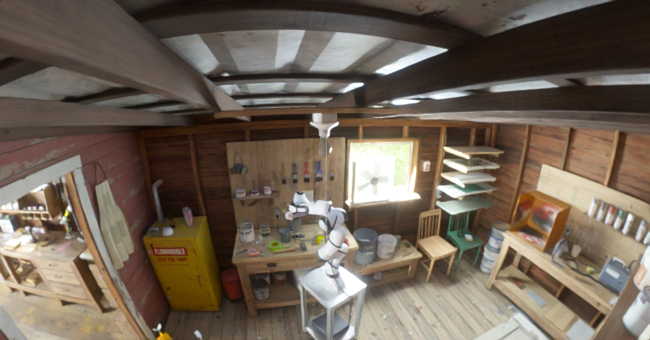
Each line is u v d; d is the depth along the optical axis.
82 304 1.854
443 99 1.253
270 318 2.339
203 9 0.262
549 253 1.793
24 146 0.654
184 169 2.341
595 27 0.141
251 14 0.293
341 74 0.822
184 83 0.456
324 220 1.581
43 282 1.674
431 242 3.025
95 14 0.146
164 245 1.974
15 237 1.532
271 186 2.517
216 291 2.370
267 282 2.407
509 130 2.794
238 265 2.104
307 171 2.533
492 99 0.906
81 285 1.697
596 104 0.437
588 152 1.633
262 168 2.439
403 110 0.944
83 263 1.836
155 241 1.941
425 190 3.137
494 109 0.903
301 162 2.517
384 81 0.743
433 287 2.733
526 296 2.005
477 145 3.159
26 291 1.517
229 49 0.485
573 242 1.736
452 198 3.318
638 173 1.040
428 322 2.195
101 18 0.157
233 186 2.421
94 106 0.714
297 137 2.534
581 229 1.650
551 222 2.049
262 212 2.578
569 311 1.546
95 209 1.300
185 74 0.458
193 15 0.265
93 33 0.151
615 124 0.847
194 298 2.220
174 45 0.402
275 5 0.284
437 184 3.050
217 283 2.478
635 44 0.097
